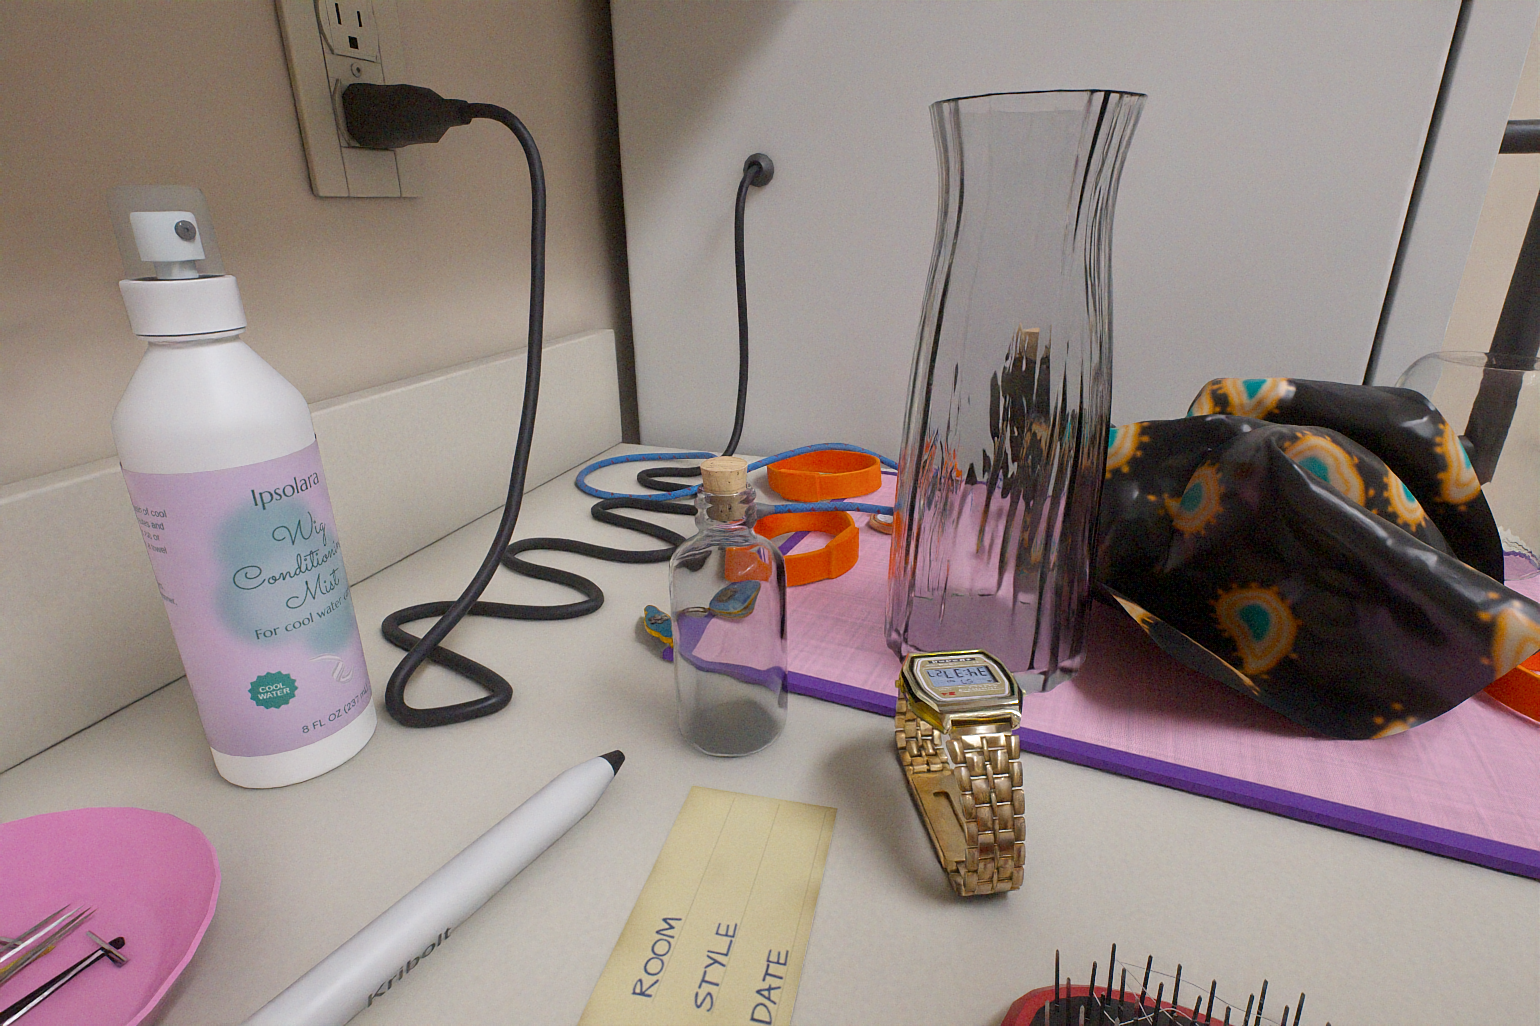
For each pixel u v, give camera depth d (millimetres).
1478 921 211
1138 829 243
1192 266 489
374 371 425
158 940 201
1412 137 434
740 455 608
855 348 576
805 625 352
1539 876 222
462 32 457
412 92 372
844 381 587
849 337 574
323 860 234
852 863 231
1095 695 301
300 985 180
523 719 297
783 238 566
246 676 246
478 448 480
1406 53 423
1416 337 466
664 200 585
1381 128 437
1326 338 479
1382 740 274
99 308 300
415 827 246
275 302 367
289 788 263
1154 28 455
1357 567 271
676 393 636
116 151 299
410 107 372
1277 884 223
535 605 382
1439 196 441
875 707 297
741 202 526
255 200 352
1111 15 460
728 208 572
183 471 222
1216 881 224
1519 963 199
